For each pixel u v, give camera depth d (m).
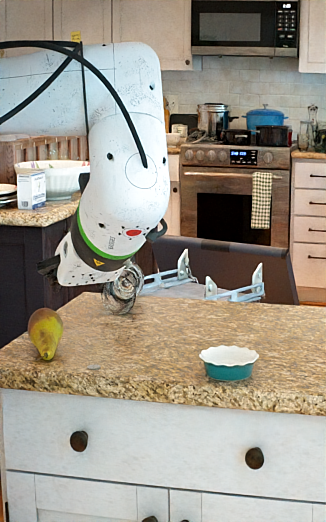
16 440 1.605
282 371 1.582
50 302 3.281
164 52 6.176
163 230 1.180
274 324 1.876
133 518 1.600
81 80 1.110
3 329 3.275
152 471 1.574
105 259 1.207
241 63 6.415
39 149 3.806
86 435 1.577
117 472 1.585
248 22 6.314
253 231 6.545
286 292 3.557
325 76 6.342
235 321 1.891
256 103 6.460
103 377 1.529
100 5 6.174
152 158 1.107
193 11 6.005
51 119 1.123
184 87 6.516
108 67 1.118
